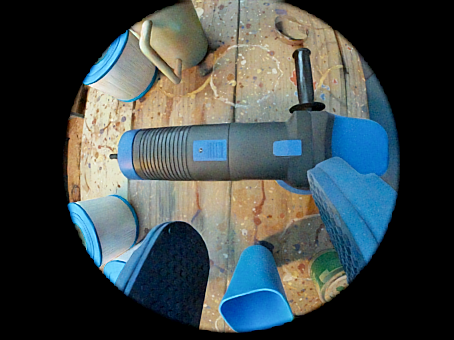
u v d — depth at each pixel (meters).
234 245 0.219
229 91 0.223
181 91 0.235
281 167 0.103
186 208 0.231
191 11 0.151
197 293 0.059
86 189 0.266
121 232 0.205
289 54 0.210
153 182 0.240
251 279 0.133
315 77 0.204
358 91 0.194
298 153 0.095
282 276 0.208
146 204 0.242
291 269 0.206
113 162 0.254
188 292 0.056
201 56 0.222
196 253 0.072
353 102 0.195
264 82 0.215
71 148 1.343
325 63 0.201
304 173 0.096
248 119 0.218
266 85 0.215
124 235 0.210
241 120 0.220
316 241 0.201
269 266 0.154
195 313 0.053
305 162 0.096
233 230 0.219
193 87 0.232
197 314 0.053
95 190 0.261
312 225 0.203
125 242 0.213
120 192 0.251
